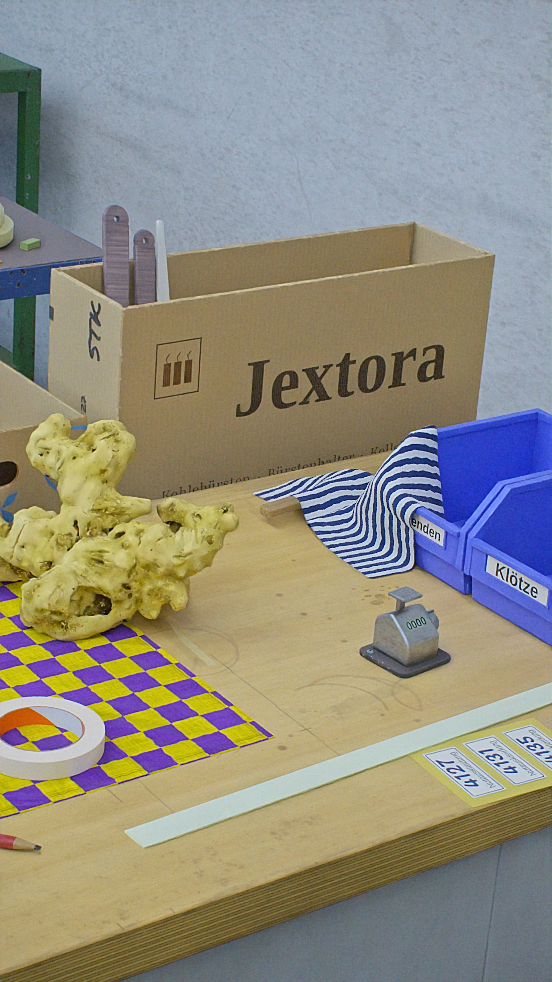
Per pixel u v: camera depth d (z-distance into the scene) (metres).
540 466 2.319
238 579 2.133
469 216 3.247
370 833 1.700
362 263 2.676
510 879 1.884
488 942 1.902
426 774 1.794
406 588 1.984
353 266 2.669
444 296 2.567
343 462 2.452
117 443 2.021
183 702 1.881
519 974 1.948
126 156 4.074
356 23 3.396
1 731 1.801
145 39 3.939
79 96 4.184
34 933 1.539
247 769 1.781
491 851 1.852
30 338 4.311
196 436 2.415
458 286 2.575
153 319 2.315
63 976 1.530
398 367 2.565
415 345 2.569
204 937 1.605
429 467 2.206
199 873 1.628
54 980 1.526
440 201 3.299
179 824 1.688
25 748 1.786
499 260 3.206
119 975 1.565
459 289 2.578
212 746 1.811
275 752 1.811
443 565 2.144
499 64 3.126
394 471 2.182
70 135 4.242
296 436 2.508
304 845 1.676
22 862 1.625
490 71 3.145
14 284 2.855
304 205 3.608
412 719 1.883
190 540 1.953
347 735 1.848
